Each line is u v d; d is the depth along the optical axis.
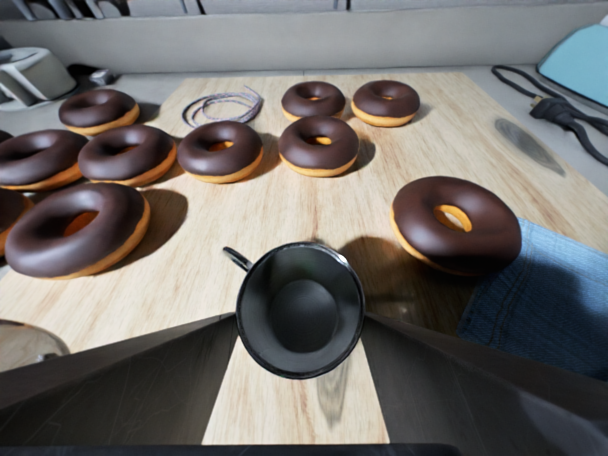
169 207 0.218
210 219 0.207
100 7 0.397
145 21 0.383
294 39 0.402
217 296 0.162
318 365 0.096
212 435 0.116
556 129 0.289
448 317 0.149
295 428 0.117
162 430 0.050
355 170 0.246
